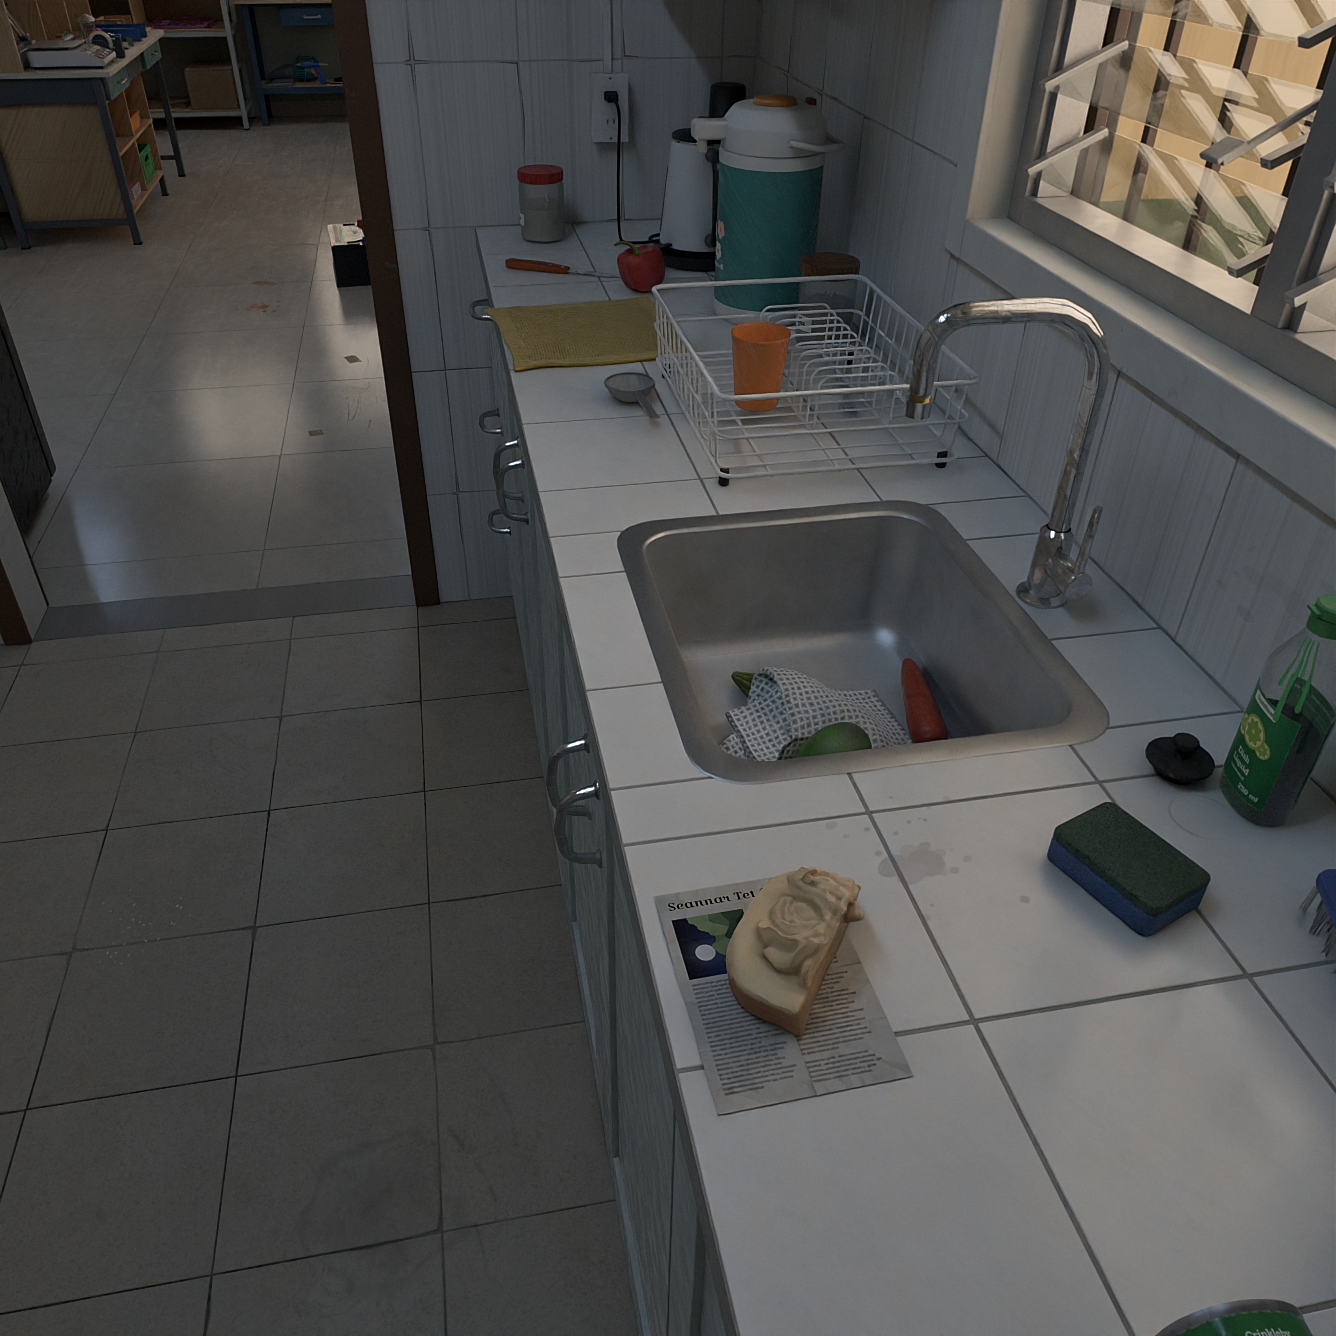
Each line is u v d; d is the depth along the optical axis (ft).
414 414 8.121
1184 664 3.446
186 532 10.041
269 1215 4.998
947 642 4.073
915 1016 2.382
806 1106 2.207
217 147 23.353
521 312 6.020
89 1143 5.269
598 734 3.141
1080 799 2.942
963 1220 2.025
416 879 6.653
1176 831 2.848
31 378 12.955
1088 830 2.707
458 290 7.701
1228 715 3.241
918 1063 2.289
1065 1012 2.395
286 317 14.762
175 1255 4.851
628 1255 4.404
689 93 7.255
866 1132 2.163
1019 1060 2.297
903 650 4.388
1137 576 3.712
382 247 7.410
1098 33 4.099
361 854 6.816
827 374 5.375
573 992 6.000
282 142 23.828
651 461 4.576
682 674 3.366
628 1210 4.484
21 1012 5.861
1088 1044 2.330
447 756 7.569
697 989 2.429
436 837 6.941
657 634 3.539
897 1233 2.004
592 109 7.083
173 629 8.779
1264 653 3.155
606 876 3.673
